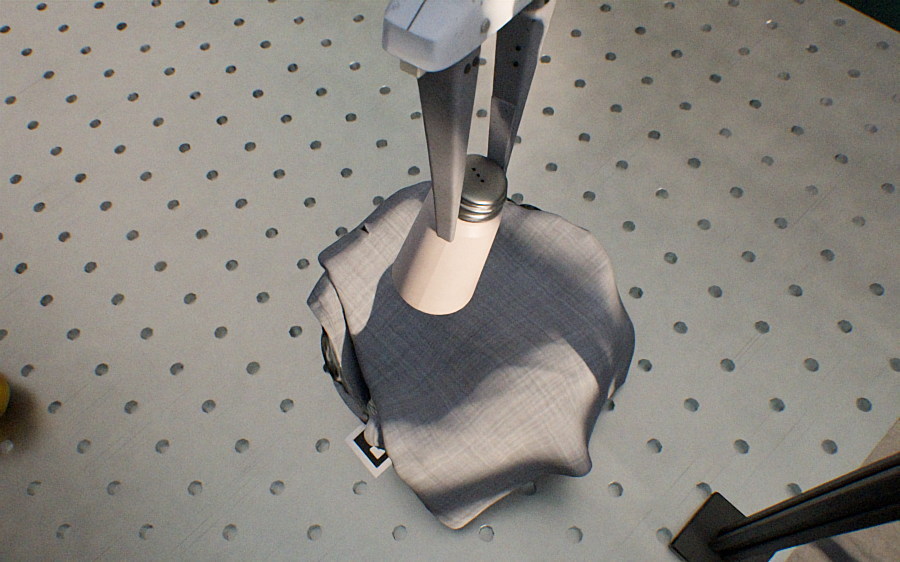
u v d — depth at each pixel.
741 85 0.768
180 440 0.641
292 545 0.596
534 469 0.533
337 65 0.818
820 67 0.771
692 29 0.805
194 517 0.611
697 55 0.789
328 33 0.840
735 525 0.525
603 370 0.534
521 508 0.596
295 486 0.616
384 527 0.597
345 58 0.822
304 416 0.642
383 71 0.810
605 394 0.571
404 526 0.597
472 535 0.590
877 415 0.610
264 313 0.689
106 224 0.745
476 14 0.269
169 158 0.776
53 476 0.635
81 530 0.613
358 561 0.587
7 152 0.794
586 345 0.532
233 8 0.867
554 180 0.732
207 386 0.661
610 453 0.611
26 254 0.736
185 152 0.779
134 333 0.689
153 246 0.730
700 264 0.681
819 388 0.623
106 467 0.635
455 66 0.290
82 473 0.634
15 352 0.689
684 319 0.658
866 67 0.767
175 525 0.609
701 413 0.620
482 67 0.803
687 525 0.572
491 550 0.584
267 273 0.708
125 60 0.842
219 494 0.618
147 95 0.817
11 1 0.895
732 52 0.788
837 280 0.665
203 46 0.849
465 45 0.273
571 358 0.520
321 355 0.667
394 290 0.596
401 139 0.768
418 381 0.566
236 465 0.628
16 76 0.842
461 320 0.562
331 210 0.735
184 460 0.633
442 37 0.263
